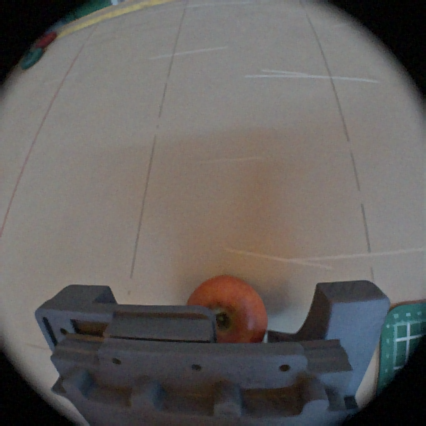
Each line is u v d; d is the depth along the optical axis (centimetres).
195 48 32.2
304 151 22.6
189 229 22.0
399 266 17.2
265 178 22.4
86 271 22.6
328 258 18.7
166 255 21.5
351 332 6.1
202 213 22.3
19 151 32.3
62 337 6.5
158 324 5.7
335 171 21.2
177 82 29.9
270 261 19.5
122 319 5.9
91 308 6.2
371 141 21.6
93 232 24.0
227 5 35.9
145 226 23.1
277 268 19.2
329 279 18.1
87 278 22.3
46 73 40.1
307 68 26.6
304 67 26.8
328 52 27.1
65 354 5.3
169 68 31.5
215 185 23.2
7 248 25.9
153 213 23.4
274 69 27.5
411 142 20.6
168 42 34.3
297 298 18.1
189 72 30.3
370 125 22.2
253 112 25.6
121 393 5.0
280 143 23.5
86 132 30.0
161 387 5.0
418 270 16.7
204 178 23.7
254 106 25.9
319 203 20.5
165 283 20.6
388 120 22.0
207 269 20.3
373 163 20.7
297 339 8.8
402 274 16.9
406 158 20.2
